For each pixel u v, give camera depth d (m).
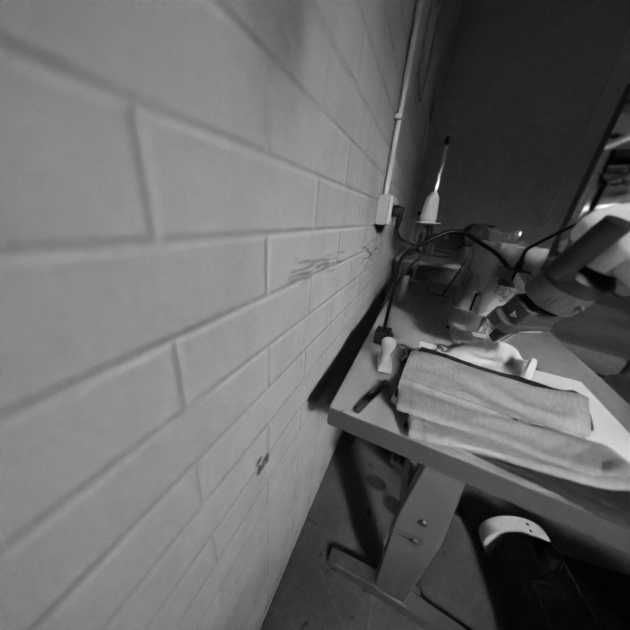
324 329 0.556
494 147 2.138
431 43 0.944
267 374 0.350
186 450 0.233
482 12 1.907
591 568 0.707
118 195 0.135
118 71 0.123
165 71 0.142
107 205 0.132
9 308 0.108
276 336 0.348
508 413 0.420
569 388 0.527
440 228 2.516
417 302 1.005
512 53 1.913
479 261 0.786
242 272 0.247
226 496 0.325
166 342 0.185
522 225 2.233
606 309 1.231
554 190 2.069
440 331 0.755
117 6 0.117
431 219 0.977
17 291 0.109
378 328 0.648
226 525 0.344
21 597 0.138
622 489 0.301
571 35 1.765
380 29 0.436
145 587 0.226
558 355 0.667
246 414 0.322
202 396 0.236
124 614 0.211
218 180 0.194
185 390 0.214
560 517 0.315
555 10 1.758
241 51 0.185
